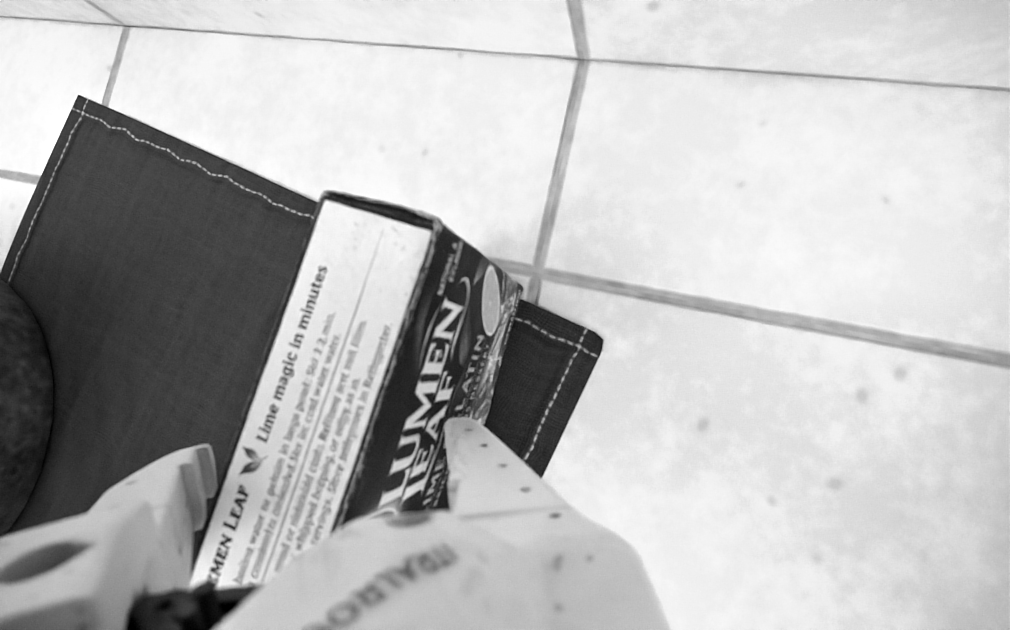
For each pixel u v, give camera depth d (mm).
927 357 133
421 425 106
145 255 196
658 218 153
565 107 164
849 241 140
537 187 163
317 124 186
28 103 222
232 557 92
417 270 89
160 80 206
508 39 162
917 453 131
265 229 185
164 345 189
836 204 142
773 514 137
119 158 205
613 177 158
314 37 187
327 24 177
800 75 148
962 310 132
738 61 147
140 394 189
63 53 221
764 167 148
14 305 200
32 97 222
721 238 148
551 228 161
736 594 137
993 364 129
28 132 220
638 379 149
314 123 186
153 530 59
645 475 146
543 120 166
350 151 181
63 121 216
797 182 145
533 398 155
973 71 131
